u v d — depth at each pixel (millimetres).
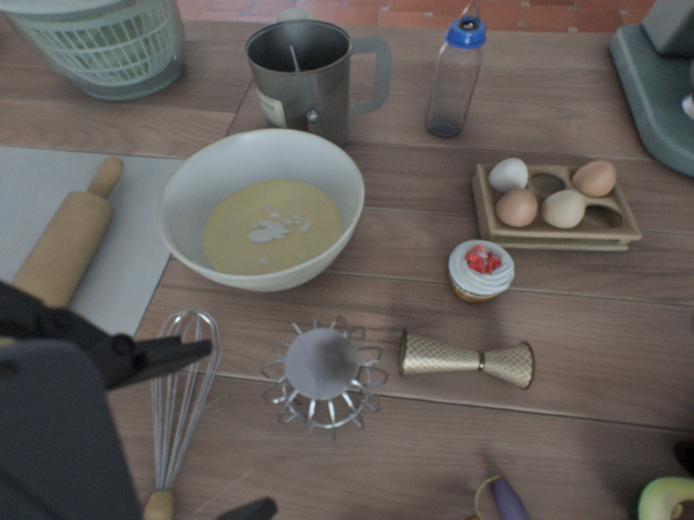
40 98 614
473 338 377
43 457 91
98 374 115
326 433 331
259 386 354
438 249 437
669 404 340
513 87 608
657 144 493
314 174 437
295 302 402
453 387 351
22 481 86
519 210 399
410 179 499
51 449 94
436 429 331
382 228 455
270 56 489
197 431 333
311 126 454
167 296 409
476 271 368
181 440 329
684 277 411
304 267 316
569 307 394
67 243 395
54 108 598
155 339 162
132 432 334
